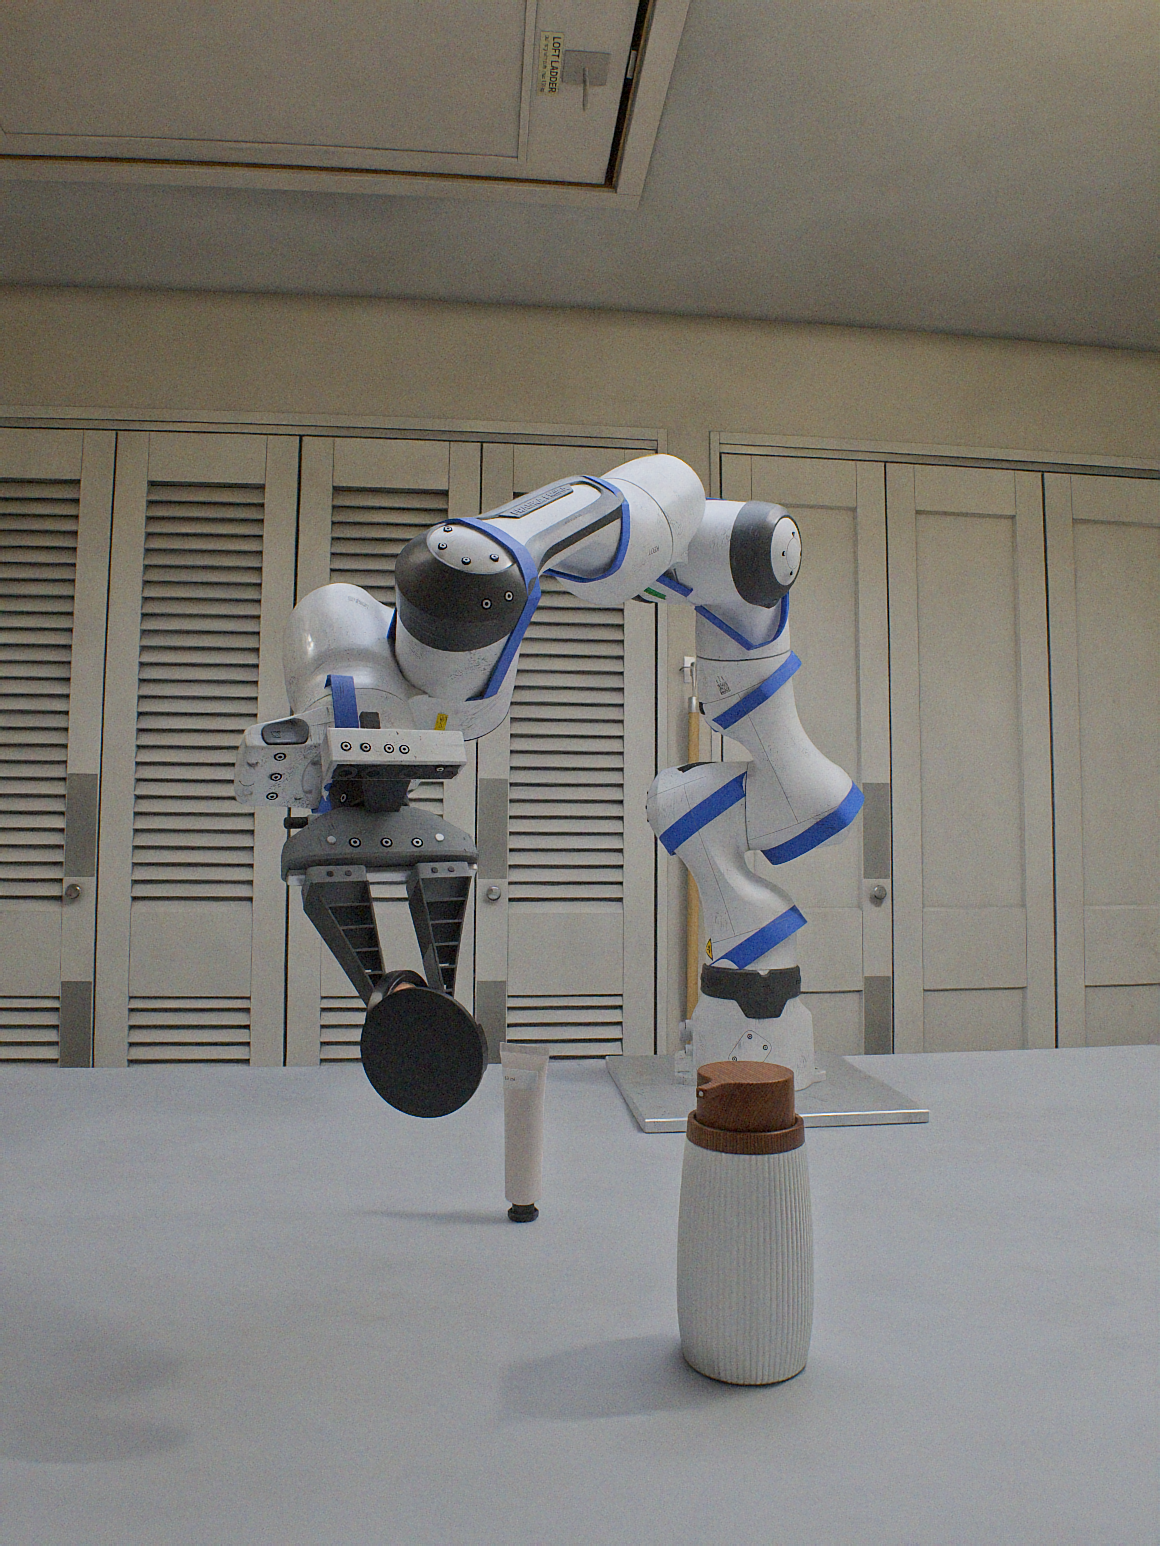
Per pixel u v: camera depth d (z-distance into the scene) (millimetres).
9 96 1618
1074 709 2406
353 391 2272
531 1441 509
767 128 1716
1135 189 1850
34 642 2162
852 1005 2312
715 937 1216
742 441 2357
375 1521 444
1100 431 2463
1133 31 1466
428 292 2267
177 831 2186
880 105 1652
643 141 1737
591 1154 989
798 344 2392
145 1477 470
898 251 2085
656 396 2346
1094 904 2391
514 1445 505
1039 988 2352
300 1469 481
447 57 1557
